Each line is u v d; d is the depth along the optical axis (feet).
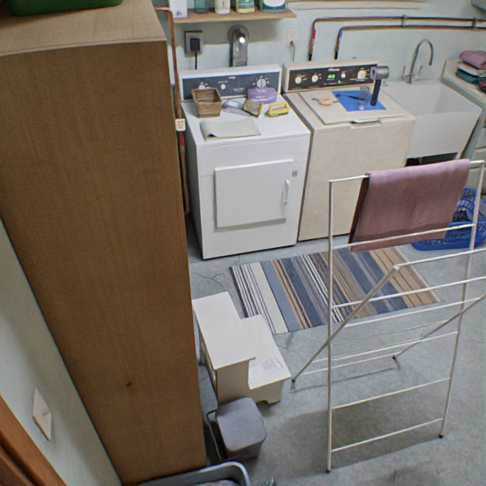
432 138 9.970
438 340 8.319
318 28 9.774
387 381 7.625
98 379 4.151
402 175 4.907
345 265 9.824
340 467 6.489
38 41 2.352
